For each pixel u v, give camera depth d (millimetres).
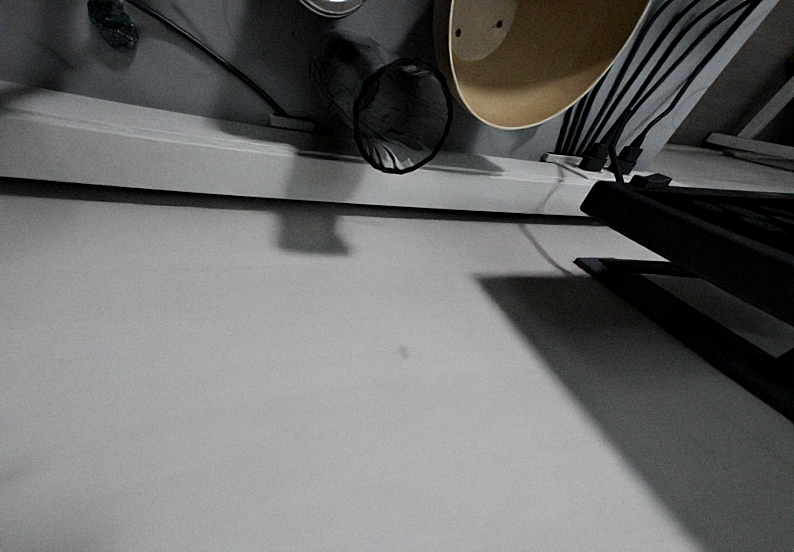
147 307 207
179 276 235
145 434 150
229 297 227
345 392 183
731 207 209
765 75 1483
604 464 181
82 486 133
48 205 276
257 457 149
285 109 359
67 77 304
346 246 313
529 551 143
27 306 195
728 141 1530
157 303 211
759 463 206
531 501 158
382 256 311
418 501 148
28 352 173
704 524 169
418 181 356
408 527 140
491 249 368
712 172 1120
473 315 263
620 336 279
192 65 318
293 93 352
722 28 450
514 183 394
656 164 1092
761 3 446
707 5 426
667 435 206
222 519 131
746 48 1377
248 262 263
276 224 322
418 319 246
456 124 423
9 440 142
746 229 173
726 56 477
